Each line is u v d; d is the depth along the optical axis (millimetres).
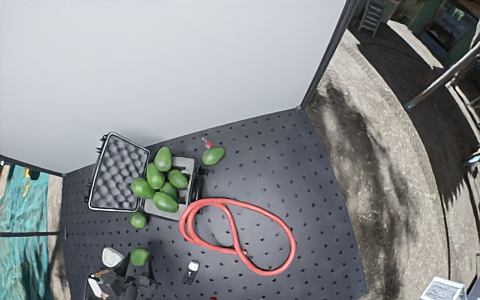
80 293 290
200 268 389
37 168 359
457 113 1597
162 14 179
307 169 507
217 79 363
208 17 211
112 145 331
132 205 385
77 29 128
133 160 405
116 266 260
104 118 338
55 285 721
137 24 176
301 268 379
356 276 343
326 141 1441
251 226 443
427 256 815
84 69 195
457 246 724
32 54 104
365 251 994
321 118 1546
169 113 427
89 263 359
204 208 468
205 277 377
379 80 1819
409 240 948
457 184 1068
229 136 564
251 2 200
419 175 1213
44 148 305
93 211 451
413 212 1059
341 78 1797
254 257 403
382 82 1804
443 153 1286
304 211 453
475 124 1473
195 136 569
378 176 1264
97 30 150
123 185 358
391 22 3216
